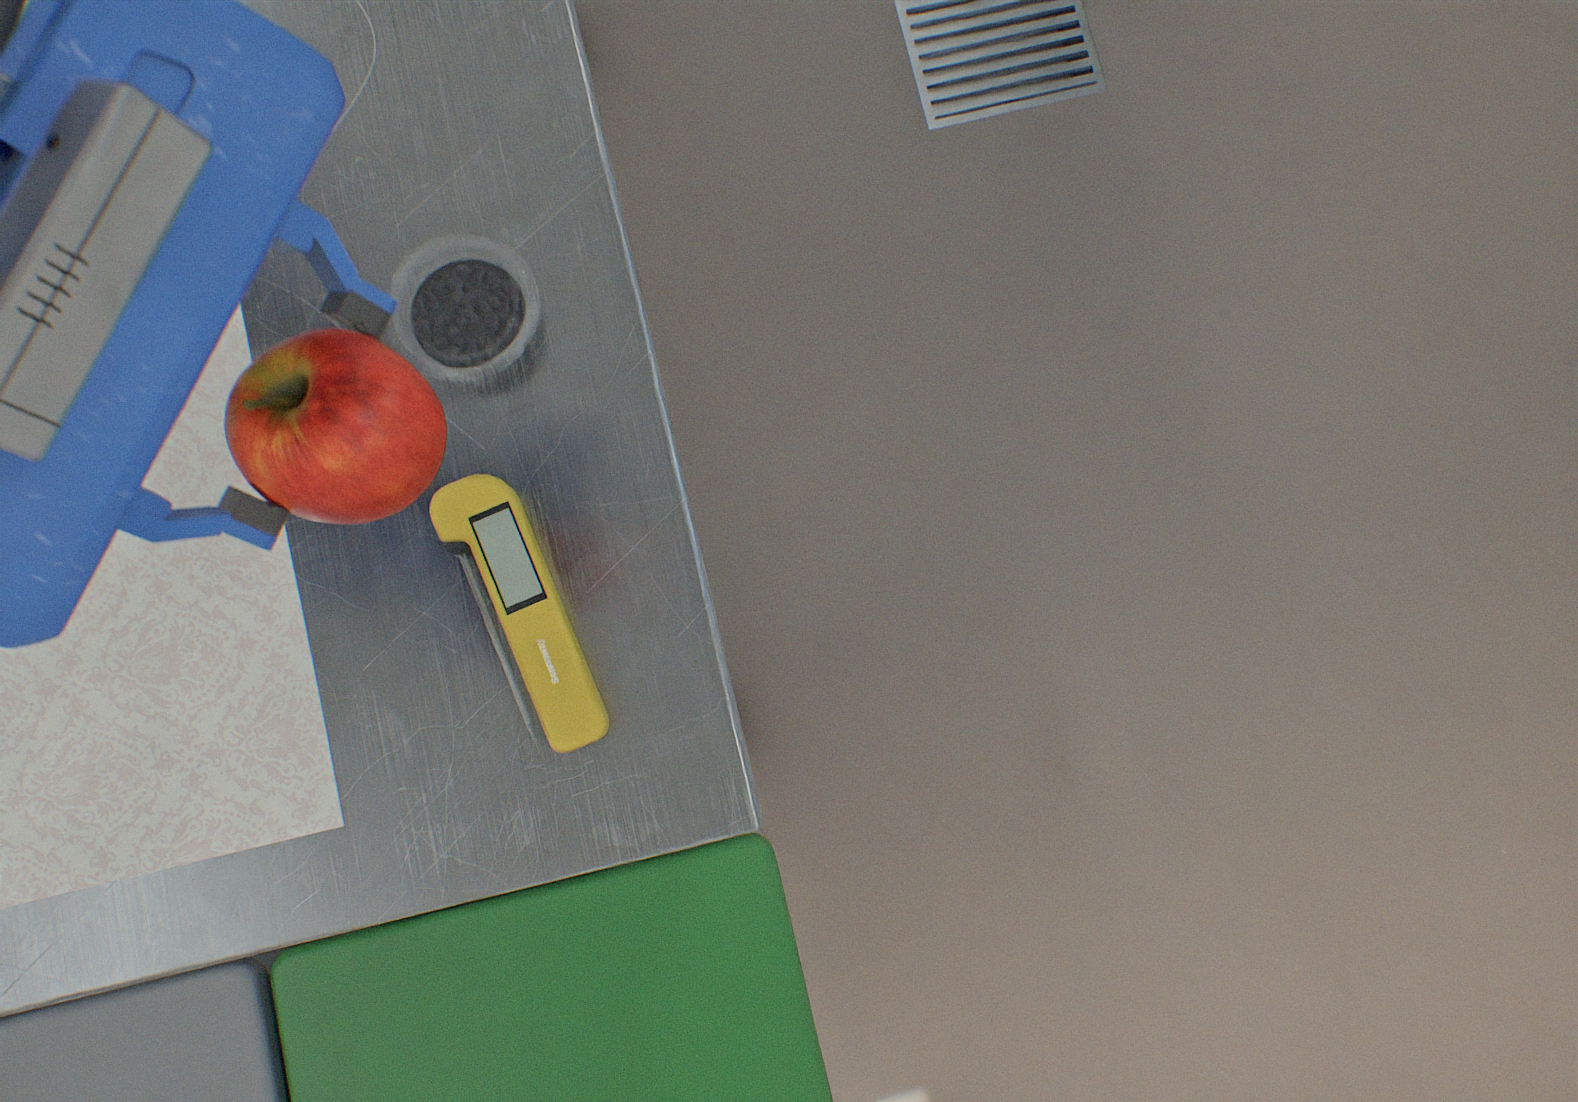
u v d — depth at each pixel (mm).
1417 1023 1454
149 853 597
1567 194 1602
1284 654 1515
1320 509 1541
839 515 1535
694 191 1593
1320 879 1477
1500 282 1585
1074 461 1547
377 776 604
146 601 615
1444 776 1495
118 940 592
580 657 597
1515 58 1629
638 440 629
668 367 1560
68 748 604
